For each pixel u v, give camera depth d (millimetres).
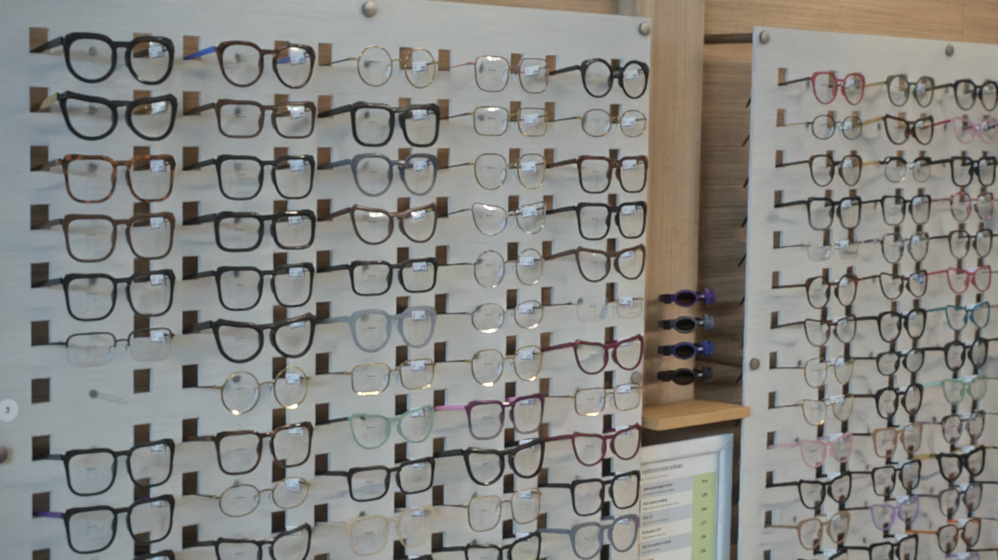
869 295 2827
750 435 2653
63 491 1888
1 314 1825
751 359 2638
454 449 2209
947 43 2919
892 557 2816
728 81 2741
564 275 2366
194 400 1990
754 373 2648
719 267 2760
